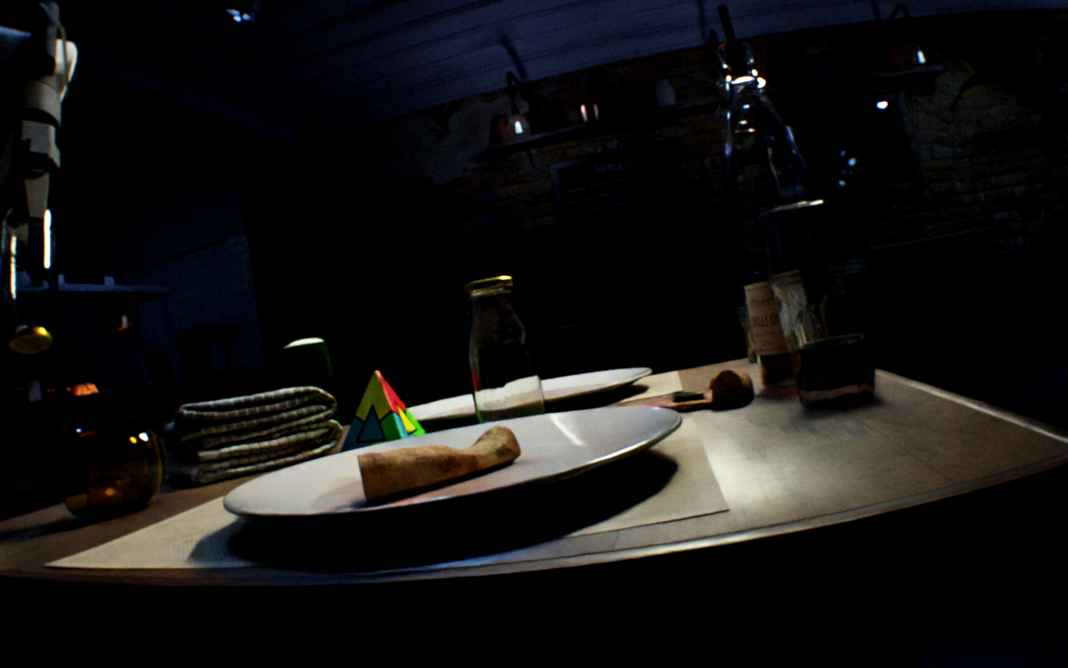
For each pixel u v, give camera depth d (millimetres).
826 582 236
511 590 249
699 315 4356
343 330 5060
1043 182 4031
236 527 405
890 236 4221
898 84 4144
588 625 249
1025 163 4053
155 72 3389
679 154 4499
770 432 413
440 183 4846
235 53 3596
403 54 4154
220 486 609
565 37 4346
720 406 561
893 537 219
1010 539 215
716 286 4344
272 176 4805
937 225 4136
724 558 233
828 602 225
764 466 331
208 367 3953
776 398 545
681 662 317
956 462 250
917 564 225
